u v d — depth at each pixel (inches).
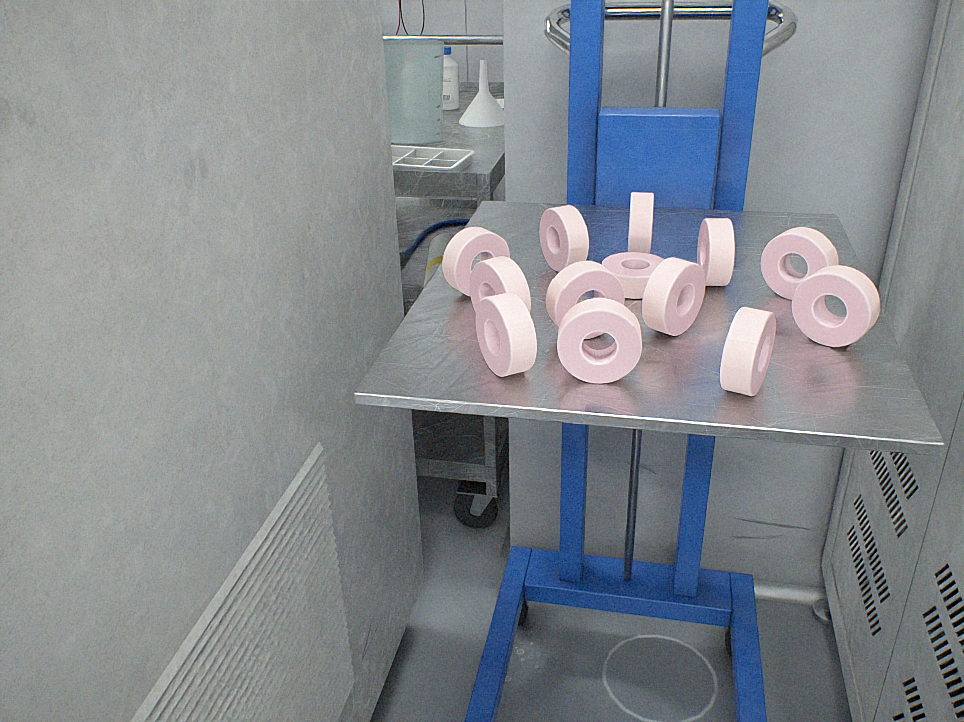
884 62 48.76
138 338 26.40
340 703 47.13
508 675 61.28
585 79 44.16
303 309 38.59
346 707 48.74
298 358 38.46
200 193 29.30
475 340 31.52
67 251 22.95
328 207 40.58
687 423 26.27
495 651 54.87
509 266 30.81
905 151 50.71
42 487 22.68
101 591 25.53
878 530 50.40
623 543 68.75
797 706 58.24
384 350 31.03
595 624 65.34
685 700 58.94
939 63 45.59
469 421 78.17
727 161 44.57
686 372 28.95
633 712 58.19
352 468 46.69
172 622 29.60
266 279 34.72
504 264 30.85
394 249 51.14
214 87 29.68
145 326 26.72
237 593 33.86
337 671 46.28
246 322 33.30
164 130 26.94
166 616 29.19
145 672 28.18
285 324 36.83
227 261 31.48
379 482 51.67
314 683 42.93
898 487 47.11
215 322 30.95
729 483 64.01
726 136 44.00
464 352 30.71
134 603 27.26
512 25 52.07
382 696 59.98
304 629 41.39
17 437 21.64
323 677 44.40
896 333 49.77
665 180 43.74
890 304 51.51
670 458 64.08
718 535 66.43
